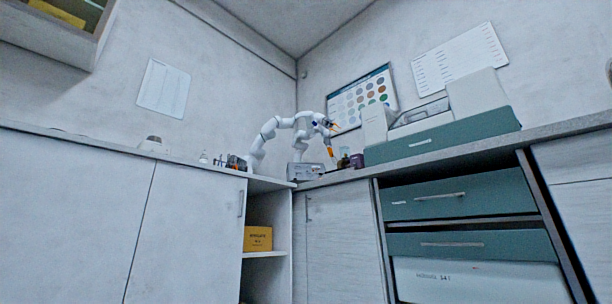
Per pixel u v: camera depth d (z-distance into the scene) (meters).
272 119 1.771
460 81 1.001
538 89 1.226
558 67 1.192
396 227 1.163
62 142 0.754
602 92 1.063
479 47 1.473
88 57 1.254
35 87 1.187
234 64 2.219
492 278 0.773
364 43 2.221
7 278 0.606
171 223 0.914
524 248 0.726
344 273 1.129
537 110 1.207
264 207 1.596
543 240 0.702
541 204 0.730
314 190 1.414
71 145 0.768
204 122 1.818
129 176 0.858
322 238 1.278
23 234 0.645
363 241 1.102
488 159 0.923
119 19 1.578
